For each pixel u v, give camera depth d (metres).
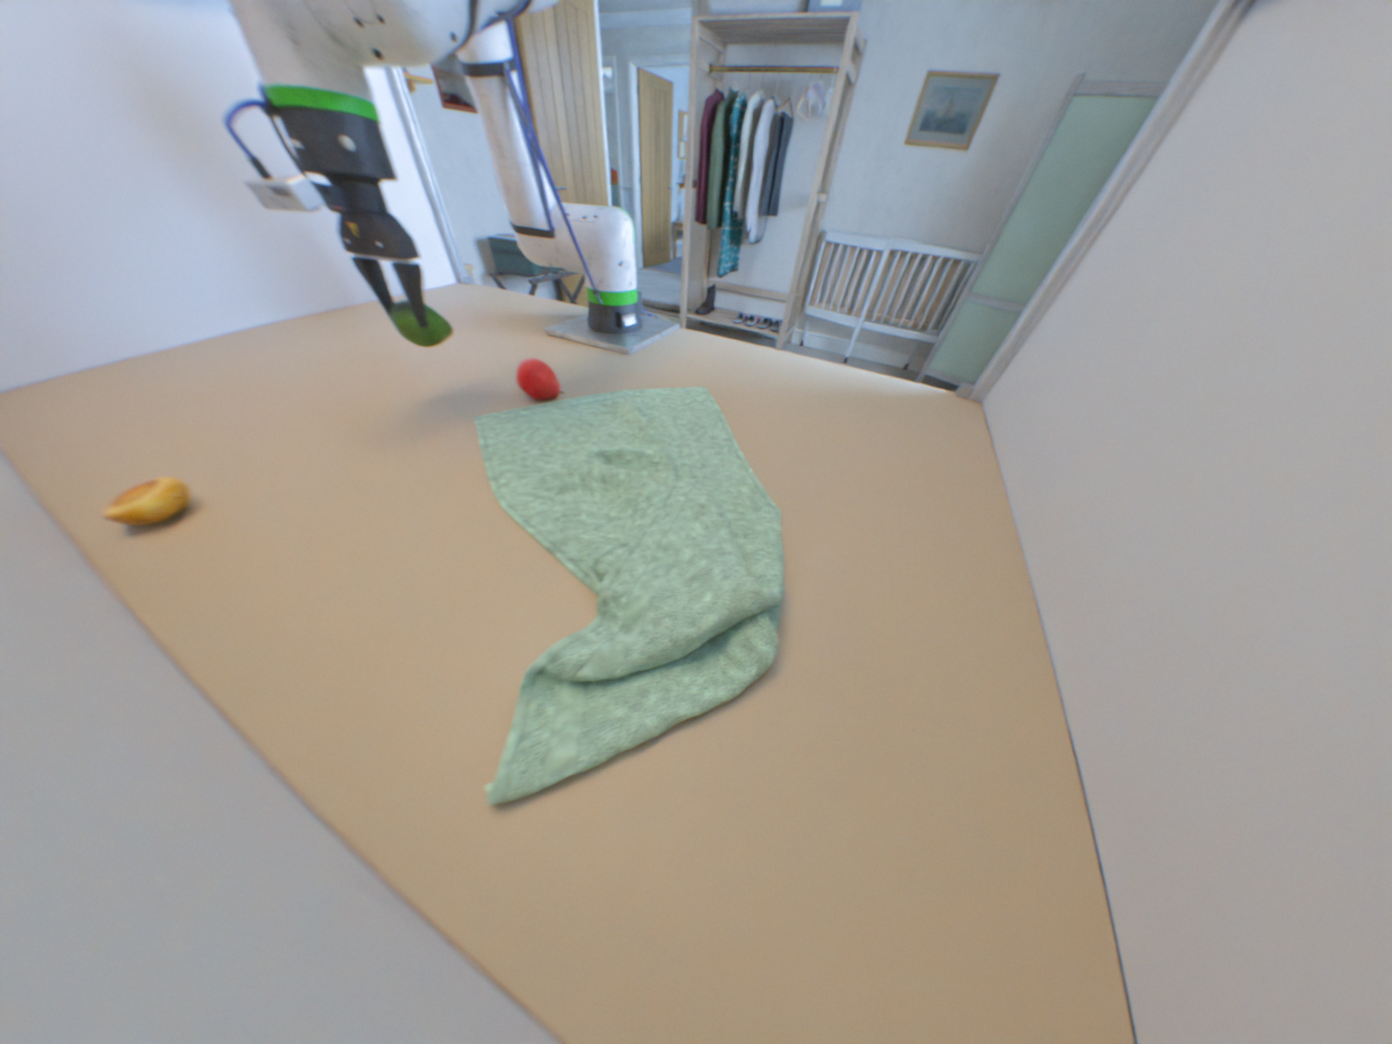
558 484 0.474
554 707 0.288
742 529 0.445
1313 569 0.192
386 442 0.538
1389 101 0.221
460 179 2.131
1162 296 0.385
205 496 0.430
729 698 0.295
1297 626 0.190
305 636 0.316
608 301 0.862
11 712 0.133
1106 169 1.585
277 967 0.120
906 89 2.008
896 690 0.322
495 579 0.377
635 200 4.676
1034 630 0.377
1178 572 0.267
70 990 0.076
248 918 0.130
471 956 0.193
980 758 0.285
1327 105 0.265
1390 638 0.155
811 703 0.309
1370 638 0.162
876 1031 0.183
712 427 0.626
